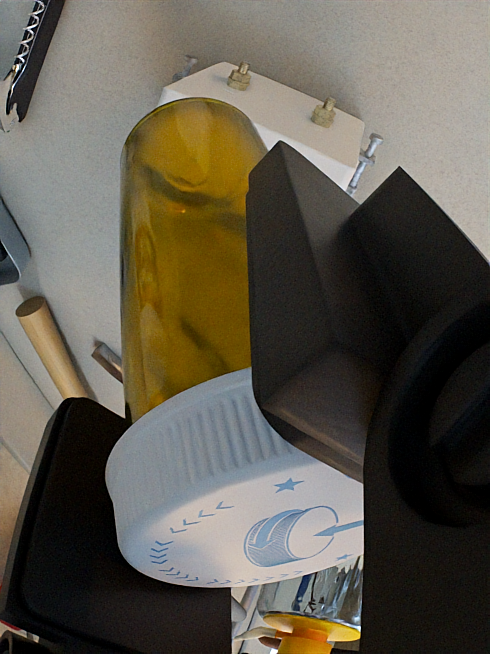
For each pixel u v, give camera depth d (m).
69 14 0.213
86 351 0.408
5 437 0.430
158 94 0.239
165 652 0.050
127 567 0.058
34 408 0.471
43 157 0.285
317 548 0.057
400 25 0.182
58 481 0.060
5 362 0.436
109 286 0.346
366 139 0.227
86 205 0.303
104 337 0.387
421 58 0.190
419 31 0.181
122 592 0.054
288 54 0.208
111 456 0.050
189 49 0.218
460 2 0.163
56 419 0.070
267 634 0.416
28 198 0.312
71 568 0.052
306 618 0.382
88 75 0.239
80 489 0.062
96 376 0.429
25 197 0.312
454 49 0.181
